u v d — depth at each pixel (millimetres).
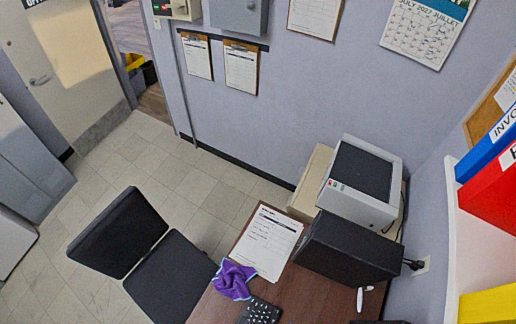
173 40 1246
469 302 202
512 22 424
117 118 2195
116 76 1954
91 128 1903
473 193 295
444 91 746
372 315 698
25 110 1310
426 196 890
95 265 740
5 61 1003
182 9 952
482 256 263
